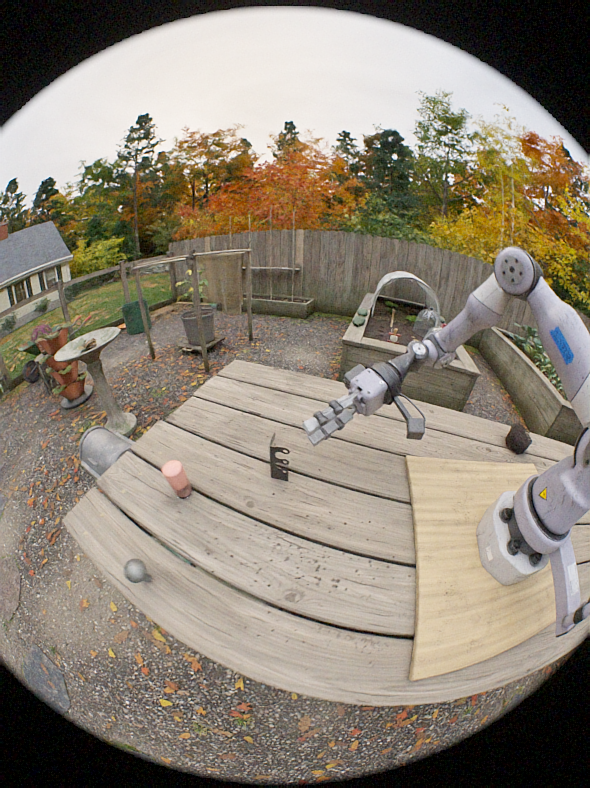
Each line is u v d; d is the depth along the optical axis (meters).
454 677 0.072
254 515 0.303
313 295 3.982
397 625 0.162
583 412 0.098
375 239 3.032
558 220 3.477
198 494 0.324
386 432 0.436
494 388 2.119
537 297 0.142
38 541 0.692
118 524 0.262
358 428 0.447
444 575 0.194
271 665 0.135
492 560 0.173
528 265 0.136
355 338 1.714
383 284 2.420
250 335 2.905
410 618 0.166
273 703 0.337
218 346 2.815
